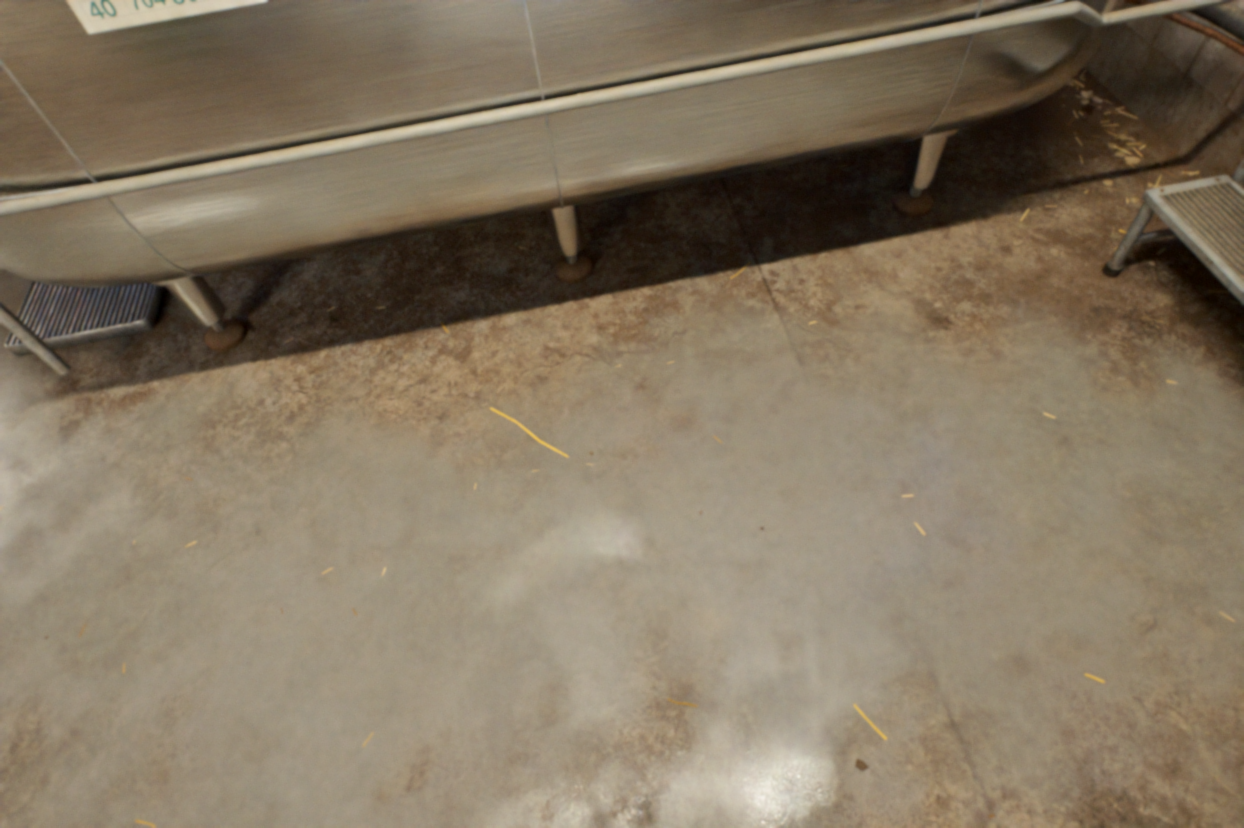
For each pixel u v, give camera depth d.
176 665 1.141
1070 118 1.716
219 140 0.994
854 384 1.330
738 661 1.062
